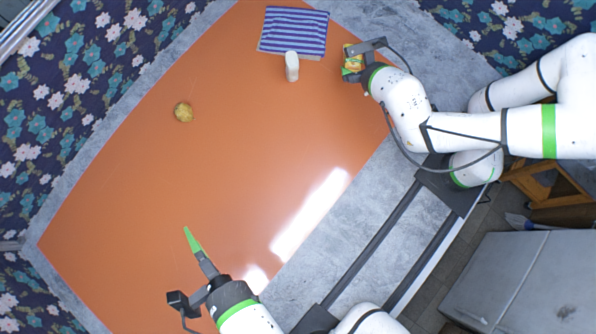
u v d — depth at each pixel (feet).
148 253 3.696
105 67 3.353
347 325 2.821
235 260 3.707
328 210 3.809
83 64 3.010
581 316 2.910
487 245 6.105
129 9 3.046
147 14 3.343
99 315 3.555
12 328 2.593
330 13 4.209
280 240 3.750
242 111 3.972
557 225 5.732
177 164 3.863
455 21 3.969
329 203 3.821
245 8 4.201
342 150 3.917
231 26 4.154
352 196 3.841
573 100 1.815
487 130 2.282
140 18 3.293
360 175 3.879
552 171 5.791
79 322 3.520
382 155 3.920
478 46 4.032
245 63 4.070
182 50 4.097
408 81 2.402
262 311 2.005
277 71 4.058
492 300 4.736
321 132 3.946
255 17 4.179
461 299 5.649
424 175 3.770
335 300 3.564
